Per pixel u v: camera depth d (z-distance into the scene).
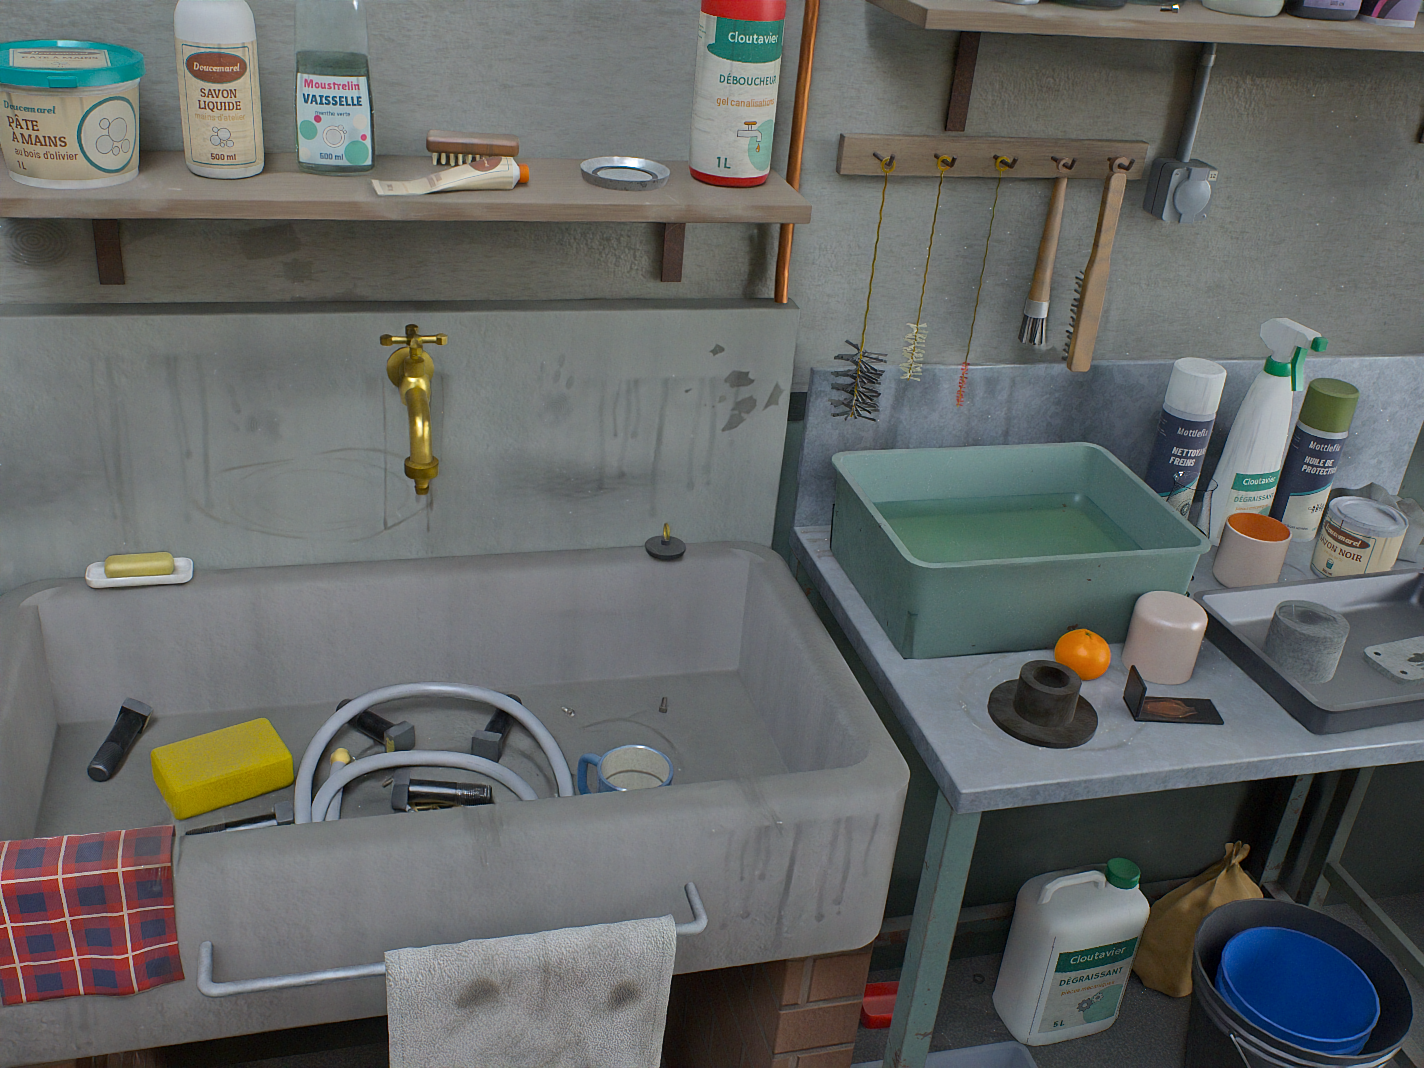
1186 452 1.792
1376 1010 2.007
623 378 1.641
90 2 1.352
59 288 1.470
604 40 1.492
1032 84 1.642
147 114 1.412
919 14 1.386
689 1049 1.962
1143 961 2.306
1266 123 1.747
